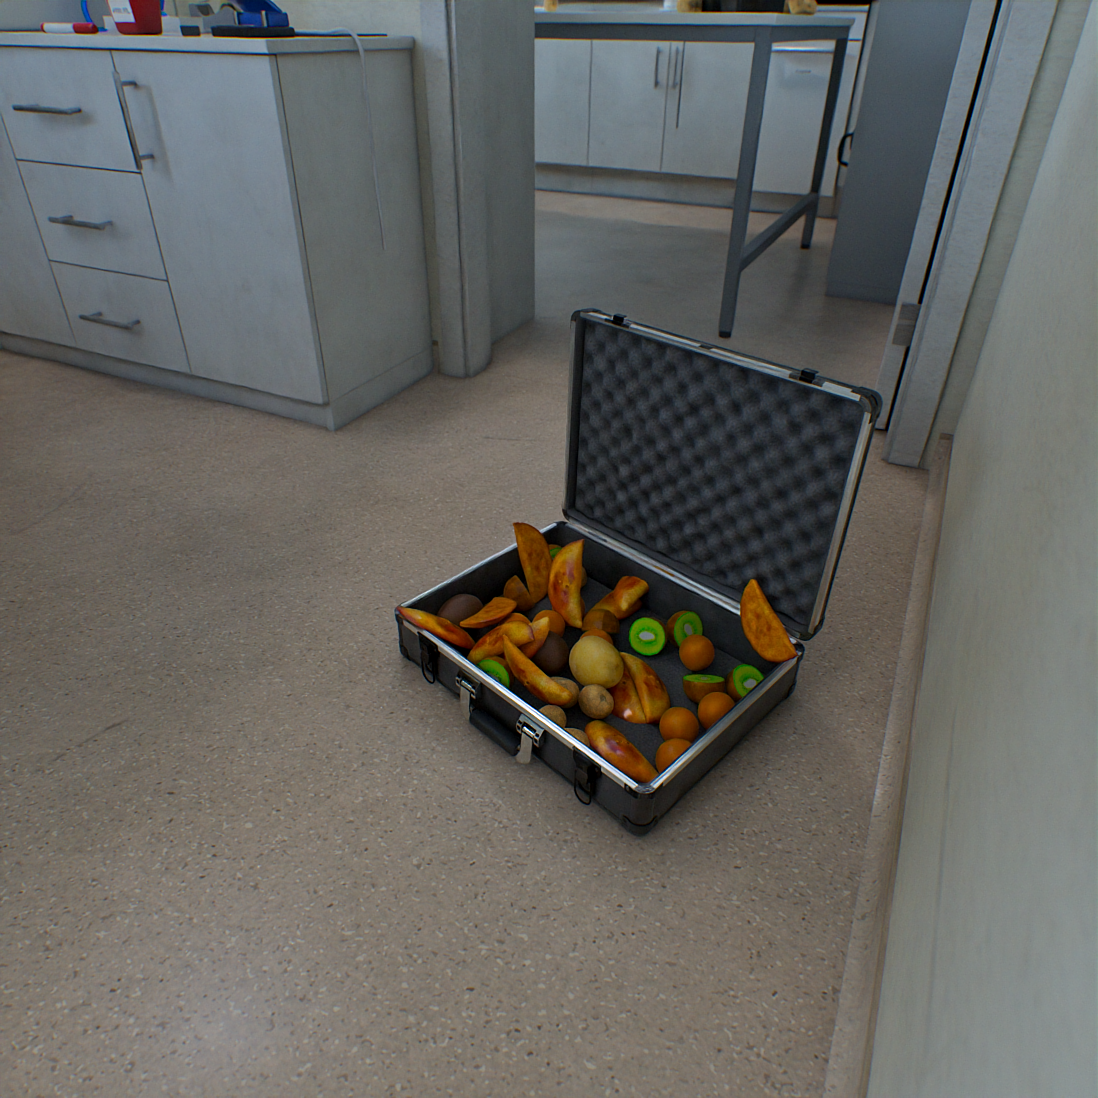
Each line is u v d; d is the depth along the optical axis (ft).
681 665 3.722
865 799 3.133
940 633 3.102
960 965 1.462
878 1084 1.914
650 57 12.317
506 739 3.254
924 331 5.023
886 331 7.929
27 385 6.555
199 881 2.807
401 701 3.558
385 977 2.532
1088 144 2.706
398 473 5.346
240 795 3.119
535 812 3.066
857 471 3.052
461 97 5.656
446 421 6.047
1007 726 1.601
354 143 5.322
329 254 5.368
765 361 3.216
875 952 2.467
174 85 4.904
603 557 4.170
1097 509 1.379
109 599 4.160
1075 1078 0.861
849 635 3.973
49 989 2.491
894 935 2.264
